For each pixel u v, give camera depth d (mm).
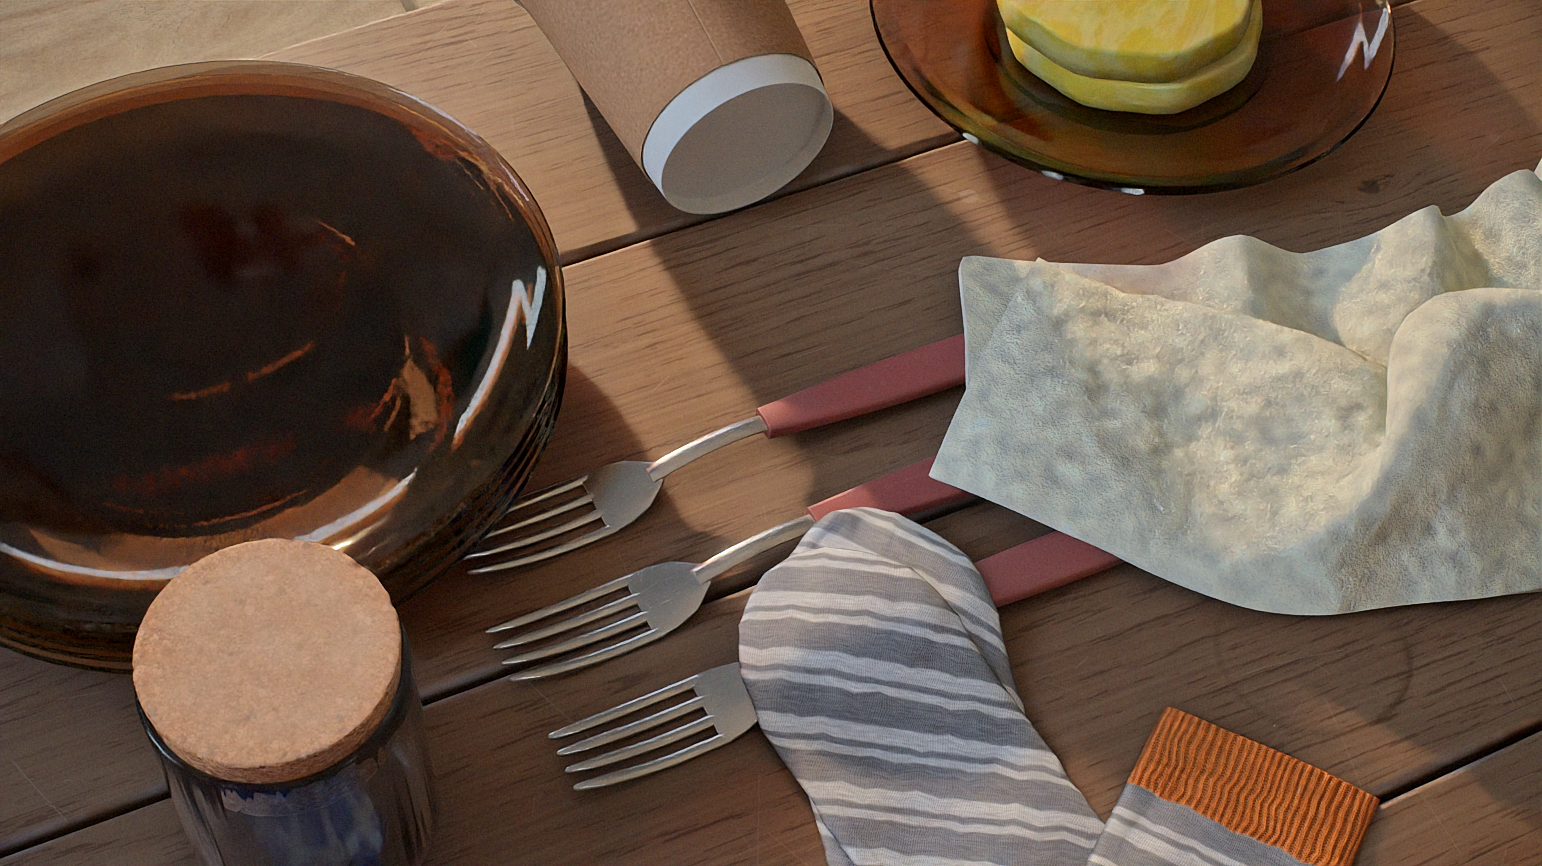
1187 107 798
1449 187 791
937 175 787
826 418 710
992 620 666
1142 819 635
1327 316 747
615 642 670
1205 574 679
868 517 683
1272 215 780
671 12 734
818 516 684
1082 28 784
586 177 783
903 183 785
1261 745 650
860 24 833
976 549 693
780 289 754
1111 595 684
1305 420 700
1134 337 720
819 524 681
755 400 726
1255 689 665
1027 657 670
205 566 576
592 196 778
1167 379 711
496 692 659
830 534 679
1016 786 639
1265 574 676
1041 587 677
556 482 704
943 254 765
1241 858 629
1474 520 682
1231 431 702
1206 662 671
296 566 577
